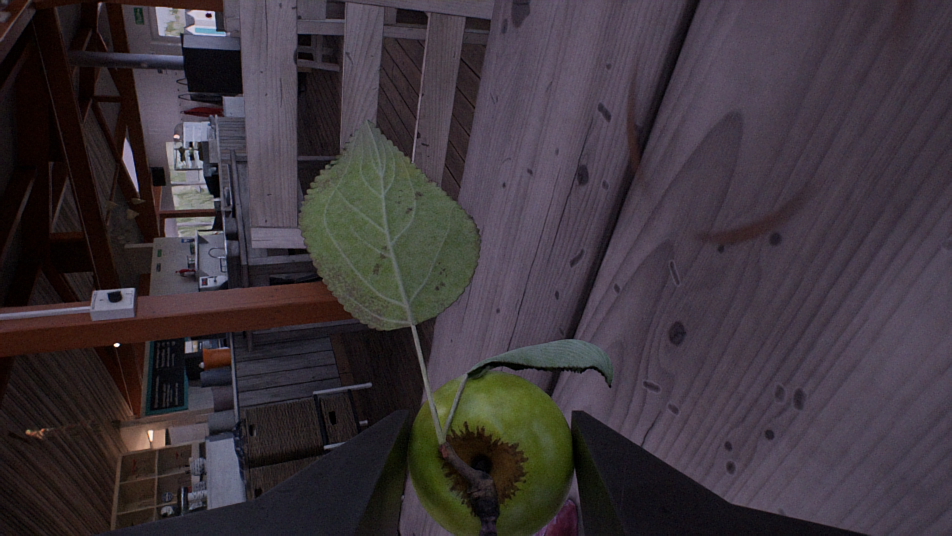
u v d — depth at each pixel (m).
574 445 0.120
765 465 0.200
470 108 2.320
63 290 6.242
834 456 0.176
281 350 5.314
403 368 3.581
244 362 5.125
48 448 5.209
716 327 0.216
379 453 0.101
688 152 0.222
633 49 0.246
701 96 0.214
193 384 7.482
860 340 0.166
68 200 7.175
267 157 0.843
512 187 0.359
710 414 0.222
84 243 6.011
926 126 0.146
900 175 0.153
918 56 0.146
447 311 0.487
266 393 4.907
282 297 2.218
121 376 7.208
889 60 0.153
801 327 0.183
